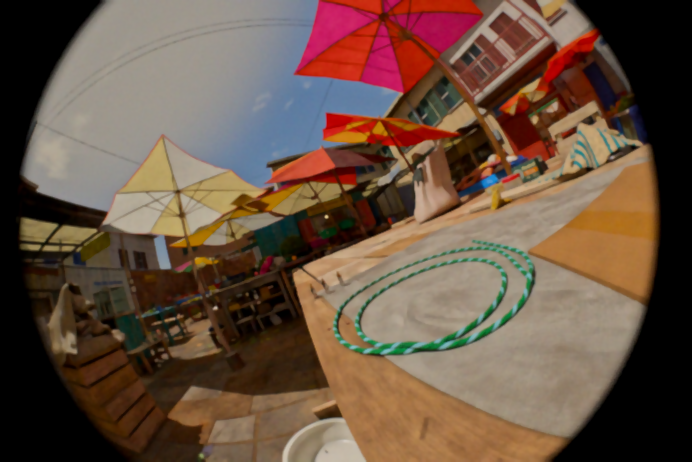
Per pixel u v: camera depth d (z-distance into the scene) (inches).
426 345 3.67
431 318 5.19
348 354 5.15
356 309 8.74
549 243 4.18
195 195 97.36
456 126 211.81
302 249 126.98
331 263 35.49
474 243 9.98
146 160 42.27
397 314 6.55
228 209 124.12
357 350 5.04
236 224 173.55
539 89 65.21
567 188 6.76
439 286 7.23
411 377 3.14
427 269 9.91
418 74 65.39
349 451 10.14
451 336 3.65
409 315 6.07
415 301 6.98
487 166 76.67
